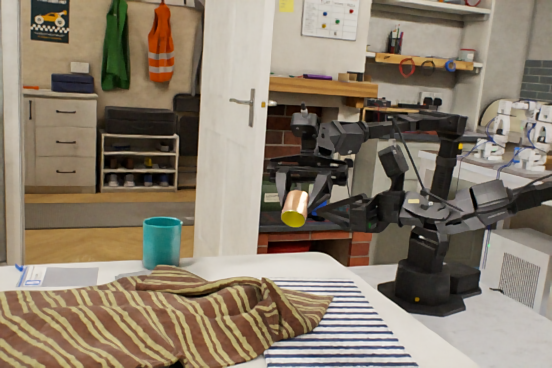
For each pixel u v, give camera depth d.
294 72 3.012
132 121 4.973
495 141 2.522
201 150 3.088
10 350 0.822
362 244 3.075
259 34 2.250
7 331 0.859
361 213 0.912
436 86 3.630
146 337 0.844
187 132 5.439
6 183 2.835
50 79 5.008
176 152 5.179
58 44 4.971
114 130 4.942
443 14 3.513
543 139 2.316
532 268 2.391
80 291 0.991
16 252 2.925
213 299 0.980
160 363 0.788
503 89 3.825
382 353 0.926
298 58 3.003
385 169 0.938
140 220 4.255
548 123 2.296
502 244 2.537
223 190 2.725
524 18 3.760
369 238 3.082
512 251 2.486
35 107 4.626
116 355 0.789
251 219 2.373
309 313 1.023
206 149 3.032
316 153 1.116
